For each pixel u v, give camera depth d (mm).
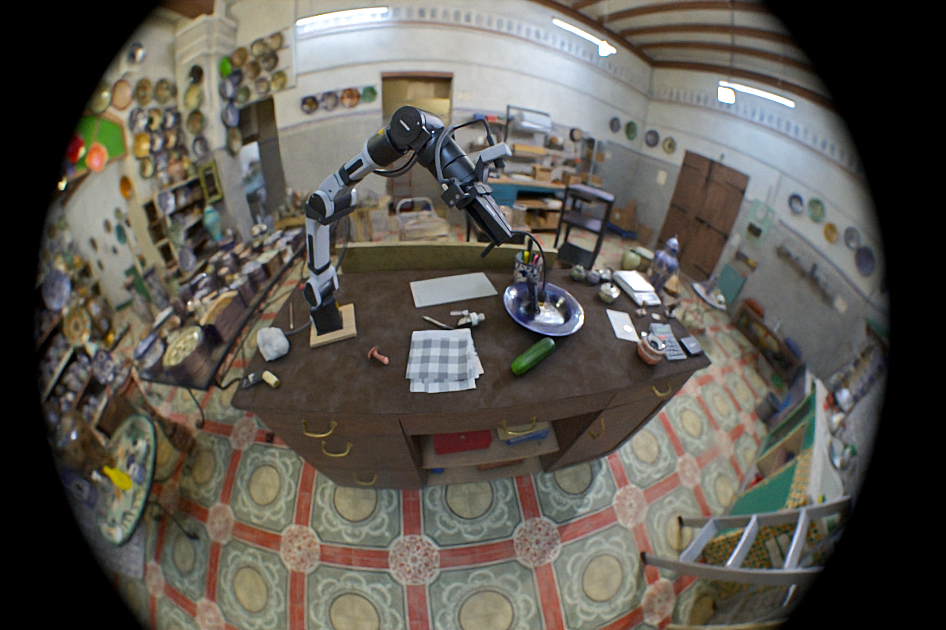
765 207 1616
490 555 923
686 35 1162
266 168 3281
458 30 2040
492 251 1001
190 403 1256
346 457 762
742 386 1597
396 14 1684
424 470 1095
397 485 1035
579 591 728
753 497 605
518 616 670
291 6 1058
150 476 402
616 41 2183
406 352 661
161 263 1489
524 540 976
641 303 878
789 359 1424
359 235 2922
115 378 411
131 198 849
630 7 1265
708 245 2970
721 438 1232
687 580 573
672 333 768
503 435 1050
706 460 1134
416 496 1147
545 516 1067
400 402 546
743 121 1399
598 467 1256
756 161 1508
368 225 3265
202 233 2071
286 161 2576
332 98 2253
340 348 656
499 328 748
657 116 3051
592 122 3349
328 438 653
